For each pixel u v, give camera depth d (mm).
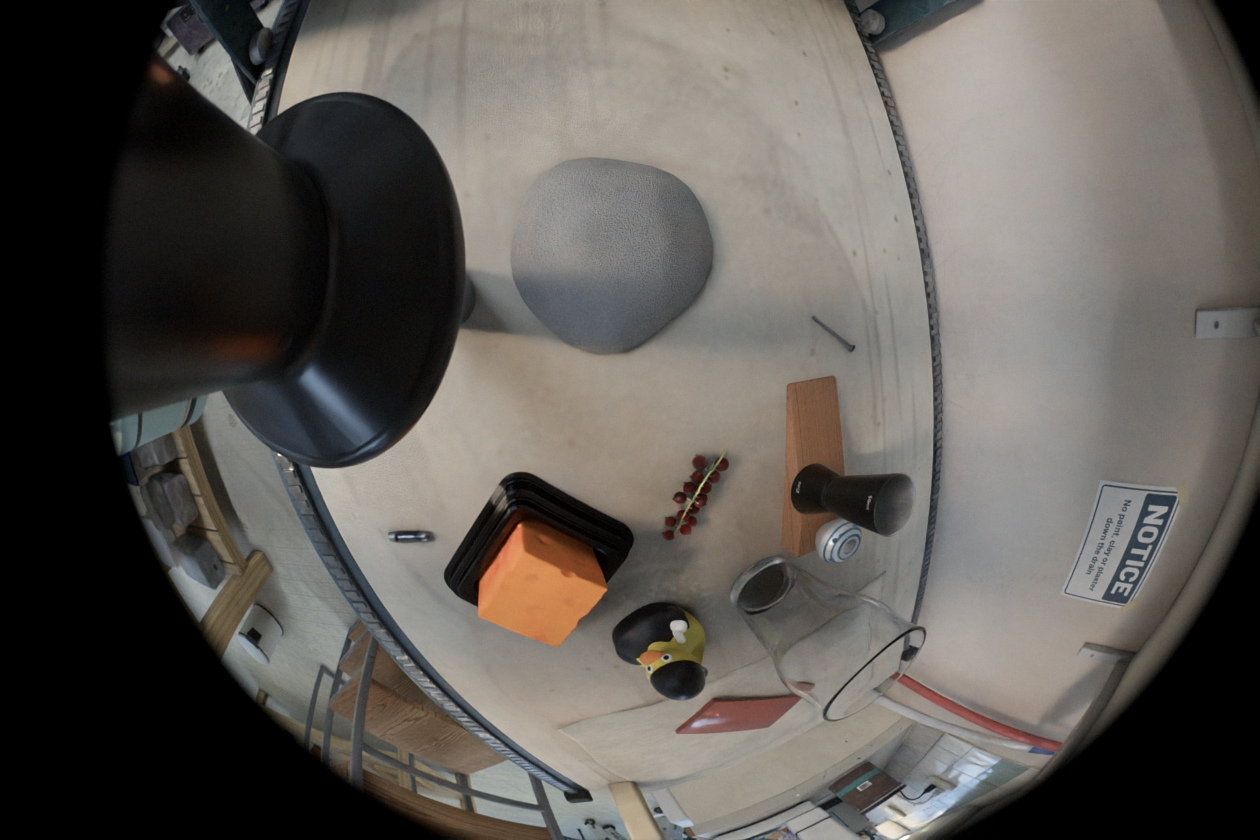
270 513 556
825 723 497
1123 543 167
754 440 279
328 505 153
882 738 381
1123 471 199
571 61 232
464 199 206
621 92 247
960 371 432
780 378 289
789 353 292
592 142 239
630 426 243
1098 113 198
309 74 148
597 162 230
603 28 242
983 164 351
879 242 338
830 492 239
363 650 458
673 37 263
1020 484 339
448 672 165
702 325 265
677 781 229
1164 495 130
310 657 420
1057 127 250
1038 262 312
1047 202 287
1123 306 216
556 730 190
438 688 171
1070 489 267
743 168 282
